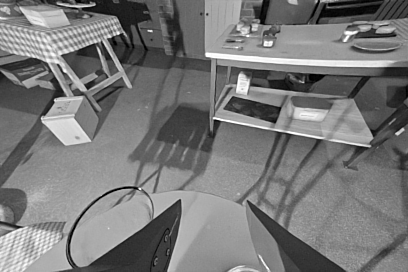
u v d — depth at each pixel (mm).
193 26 2715
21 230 646
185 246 362
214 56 1079
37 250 603
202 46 2863
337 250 990
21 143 1599
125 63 2908
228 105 1574
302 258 66
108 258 66
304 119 1399
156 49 3288
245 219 397
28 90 2238
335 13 2657
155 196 440
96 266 60
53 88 2262
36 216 1147
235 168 1361
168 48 3102
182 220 397
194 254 352
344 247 1001
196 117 1846
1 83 2335
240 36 1289
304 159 1420
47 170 1388
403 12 2082
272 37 1080
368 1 2527
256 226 94
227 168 1362
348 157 1433
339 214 1119
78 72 2636
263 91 1741
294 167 1364
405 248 1018
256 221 94
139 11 2907
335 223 1082
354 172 1334
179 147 1533
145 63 2914
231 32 1308
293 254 67
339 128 1323
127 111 1939
